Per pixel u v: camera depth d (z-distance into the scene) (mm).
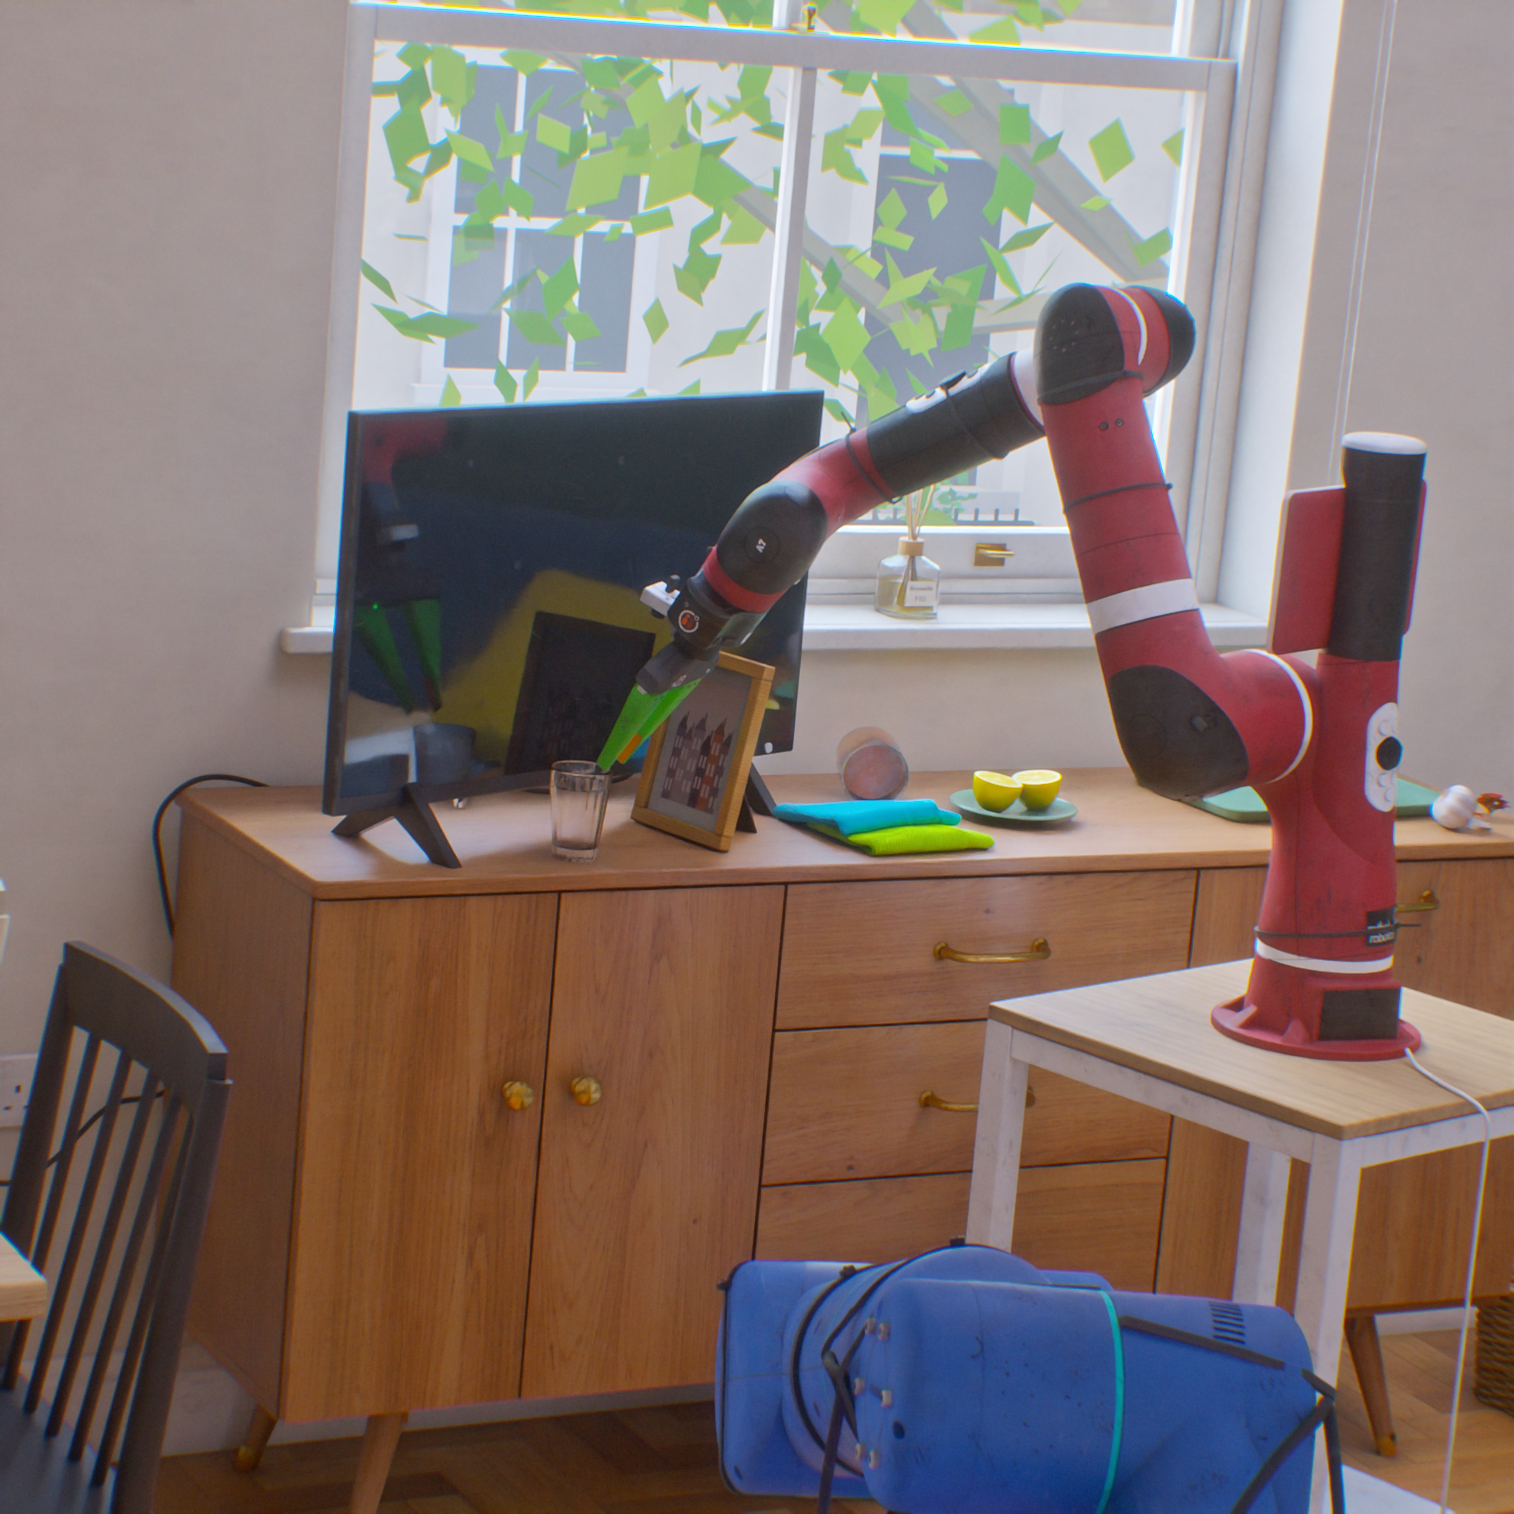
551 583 4652
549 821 4773
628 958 4603
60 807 4747
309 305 4747
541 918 4544
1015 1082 4331
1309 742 4235
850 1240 4815
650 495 4742
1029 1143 4896
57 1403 3780
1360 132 5327
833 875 4690
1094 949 4877
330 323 4763
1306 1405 1799
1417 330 5433
